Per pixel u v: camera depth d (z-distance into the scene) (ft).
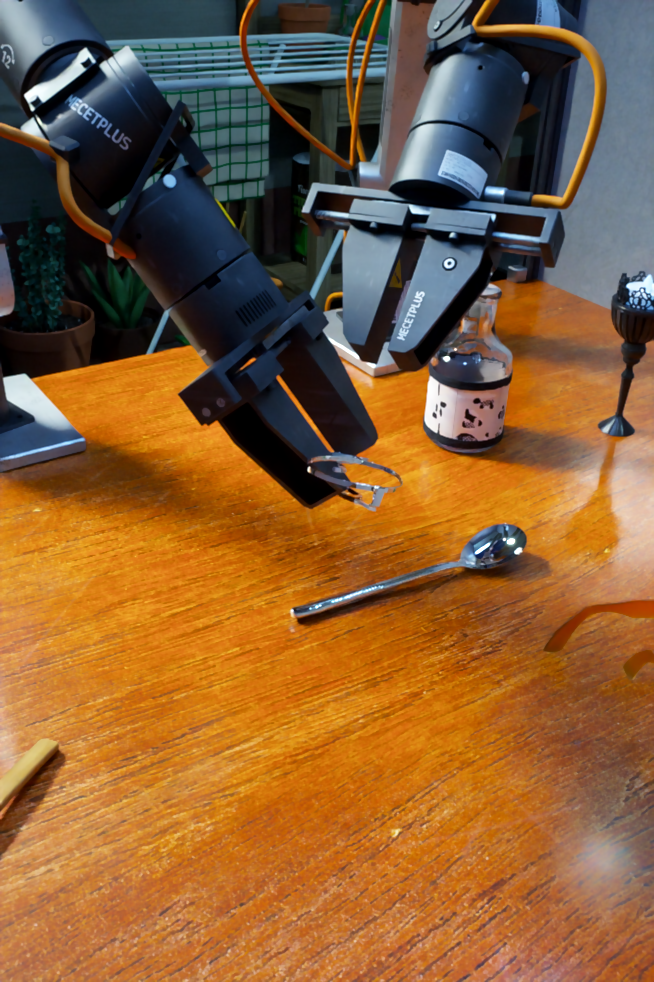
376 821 1.665
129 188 1.657
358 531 2.435
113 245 1.611
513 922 1.508
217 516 2.471
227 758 1.775
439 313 1.687
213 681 1.949
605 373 3.334
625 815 1.696
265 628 2.097
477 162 1.738
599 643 2.095
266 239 9.673
